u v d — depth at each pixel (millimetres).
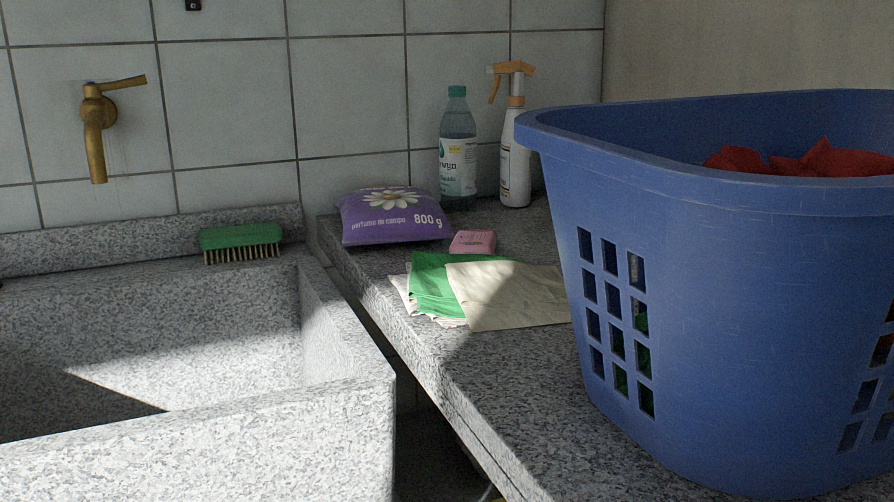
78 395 1084
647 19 1254
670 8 1195
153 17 1089
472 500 1191
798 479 506
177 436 703
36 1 1028
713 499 522
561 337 784
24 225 1104
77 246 1121
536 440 598
